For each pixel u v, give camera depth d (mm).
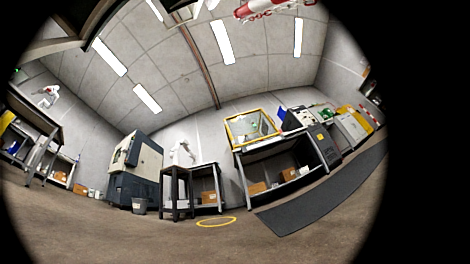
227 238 299
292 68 1212
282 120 1465
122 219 564
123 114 2770
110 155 2781
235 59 1556
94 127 2232
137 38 912
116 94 2045
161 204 1009
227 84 2252
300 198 375
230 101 2725
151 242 274
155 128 3643
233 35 994
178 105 2861
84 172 1640
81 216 242
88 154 1907
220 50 1391
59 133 399
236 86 2281
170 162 2582
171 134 3149
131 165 1546
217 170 1619
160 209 963
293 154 1178
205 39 1168
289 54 892
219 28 877
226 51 1377
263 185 1130
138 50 1185
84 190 1307
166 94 2466
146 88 2174
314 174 670
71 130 1344
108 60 1073
